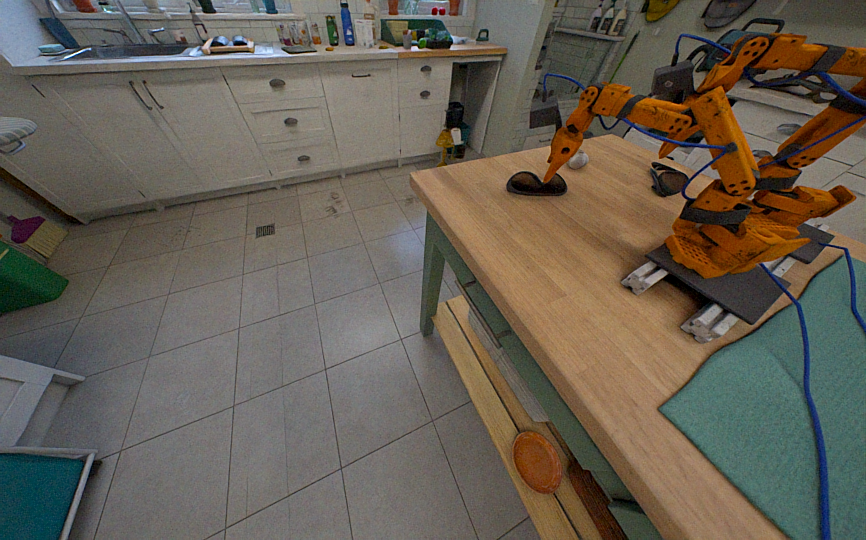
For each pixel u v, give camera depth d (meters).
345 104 1.870
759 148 1.344
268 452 0.943
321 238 1.744
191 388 1.082
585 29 2.403
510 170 0.647
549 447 0.790
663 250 0.406
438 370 1.163
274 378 1.119
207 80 1.488
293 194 2.098
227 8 1.719
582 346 0.328
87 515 0.820
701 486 0.237
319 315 1.338
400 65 1.825
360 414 1.035
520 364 0.452
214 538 0.794
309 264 1.579
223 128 1.682
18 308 1.304
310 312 1.349
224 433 0.979
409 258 1.639
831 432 0.267
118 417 1.003
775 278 0.351
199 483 0.879
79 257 1.564
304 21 1.785
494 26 2.101
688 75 0.395
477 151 2.759
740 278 0.369
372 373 1.146
